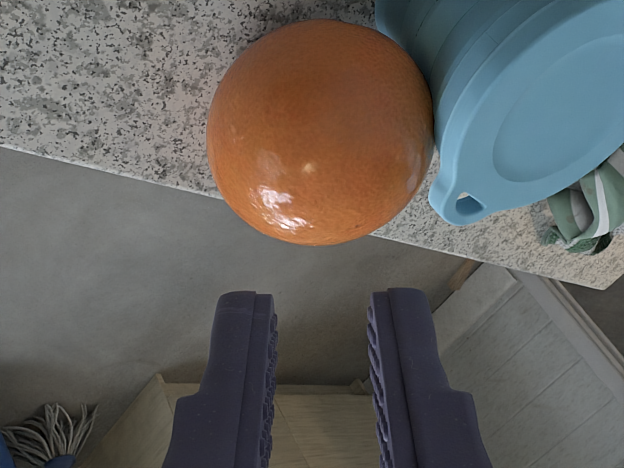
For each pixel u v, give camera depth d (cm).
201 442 11.7
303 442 224.2
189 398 12.6
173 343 203.4
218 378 13.1
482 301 249.5
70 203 151.3
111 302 179.3
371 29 25.1
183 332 201.8
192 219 171.1
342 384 270.2
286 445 218.5
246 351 13.8
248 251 189.1
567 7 21.5
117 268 171.6
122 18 24.4
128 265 172.6
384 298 15.3
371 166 23.4
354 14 28.6
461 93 22.8
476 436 11.6
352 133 23.0
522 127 24.3
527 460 232.7
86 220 156.6
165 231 169.9
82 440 207.6
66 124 26.3
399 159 23.8
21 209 146.8
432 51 25.4
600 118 26.1
